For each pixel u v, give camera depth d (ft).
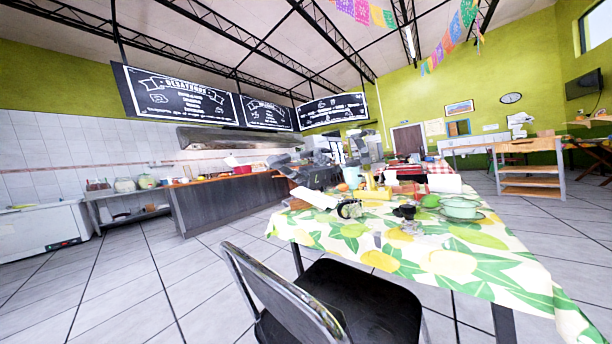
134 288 3.859
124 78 6.923
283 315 0.983
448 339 2.096
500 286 1.026
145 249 5.960
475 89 12.438
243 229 6.731
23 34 7.613
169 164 11.418
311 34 9.771
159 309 3.148
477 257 1.080
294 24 8.911
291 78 14.609
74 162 8.747
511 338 1.144
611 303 2.281
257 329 1.473
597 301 2.329
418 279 1.310
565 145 8.301
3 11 6.573
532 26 10.353
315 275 2.052
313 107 14.166
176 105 8.240
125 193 8.733
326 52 11.608
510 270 0.989
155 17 7.580
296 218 2.230
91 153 9.219
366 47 10.577
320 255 4.260
